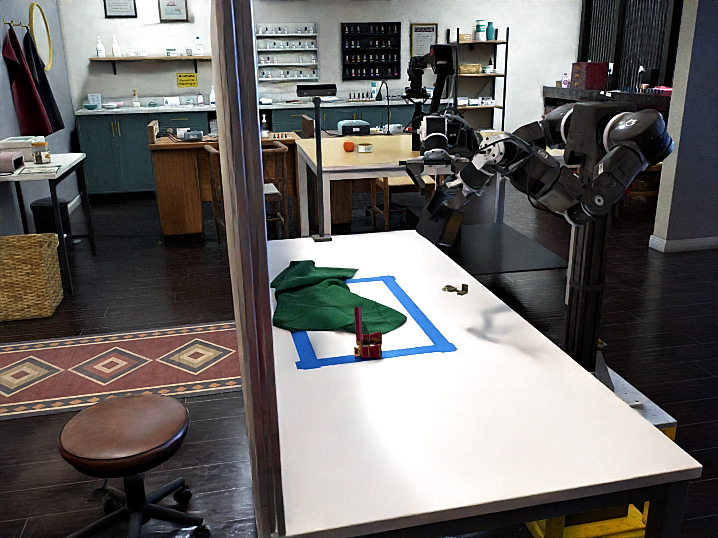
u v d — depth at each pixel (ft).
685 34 13.694
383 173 10.278
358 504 2.903
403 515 2.830
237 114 2.165
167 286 13.264
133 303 12.368
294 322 4.892
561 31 24.022
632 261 14.310
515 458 3.212
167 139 16.539
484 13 23.245
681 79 13.921
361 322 4.241
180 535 6.308
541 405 3.692
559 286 12.857
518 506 2.952
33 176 12.080
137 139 20.863
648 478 3.076
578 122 4.980
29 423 8.316
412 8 22.684
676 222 14.755
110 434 5.597
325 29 22.306
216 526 6.421
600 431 3.428
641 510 6.537
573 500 3.058
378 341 4.360
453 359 4.269
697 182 14.548
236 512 6.614
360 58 22.820
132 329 11.170
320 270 6.075
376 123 22.286
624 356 9.850
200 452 7.636
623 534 5.588
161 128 20.946
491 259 12.073
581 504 3.077
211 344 10.498
